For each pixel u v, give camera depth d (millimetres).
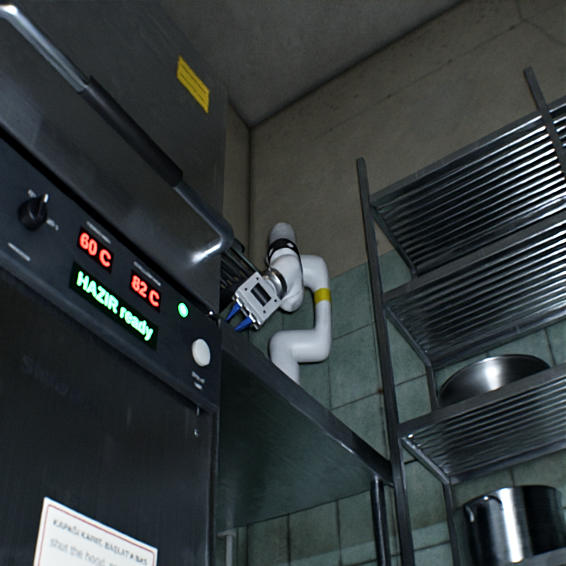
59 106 945
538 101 1768
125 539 802
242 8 2835
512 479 1755
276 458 1540
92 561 742
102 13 1130
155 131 1170
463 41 2697
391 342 2220
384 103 2817
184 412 1000
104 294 893
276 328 2579
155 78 1229
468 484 1826
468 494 1812
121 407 878
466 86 2565
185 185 1069
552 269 1730
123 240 1471
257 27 2911
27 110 879
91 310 861
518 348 1926
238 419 1382
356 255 2505
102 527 775
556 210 2033
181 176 1057
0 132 1565
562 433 1653
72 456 772
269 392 1297
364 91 2938
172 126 1230
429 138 2557
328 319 1714
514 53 2488
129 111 1113
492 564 1362
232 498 1734
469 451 1708
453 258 2198
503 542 1369
